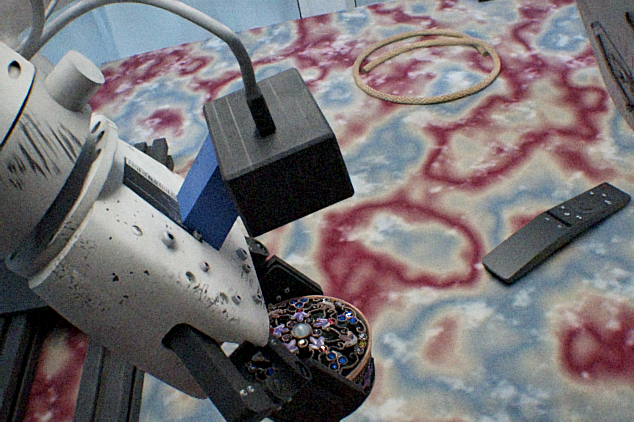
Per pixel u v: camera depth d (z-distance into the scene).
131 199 0.304
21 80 0.273
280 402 0.317
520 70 0.958
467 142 0.849
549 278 0.656
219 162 0.303
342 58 1.074
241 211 0.302
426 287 0.678
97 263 0.283
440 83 0.966
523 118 0.867
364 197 0.803
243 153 0.302
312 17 1.215
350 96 0.981
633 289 0.624
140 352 0.305
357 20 1.173
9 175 0.266
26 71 0.279
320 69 1.059
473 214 0.747
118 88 1.142
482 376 0.586
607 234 0.685
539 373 0.576
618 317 0.603
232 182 0.294
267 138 0.305
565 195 0.742
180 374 0.316
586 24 0.277
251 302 0.329
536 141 0.826
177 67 1.159
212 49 1.188
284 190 0.302
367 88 0.973
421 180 0.808
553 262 0.671
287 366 0.332
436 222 0.748
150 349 0.305
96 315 0.292
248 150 0.302
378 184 0.816
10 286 0.715
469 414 0.559
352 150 0.879
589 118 0.843
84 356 0.686
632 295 0.619
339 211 0.791
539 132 0.838
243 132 0.314
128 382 0.607
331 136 0.294
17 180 0.267
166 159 0.889
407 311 0.659
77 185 0.294
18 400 0.632
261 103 0.298
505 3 1.132
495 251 0.676
